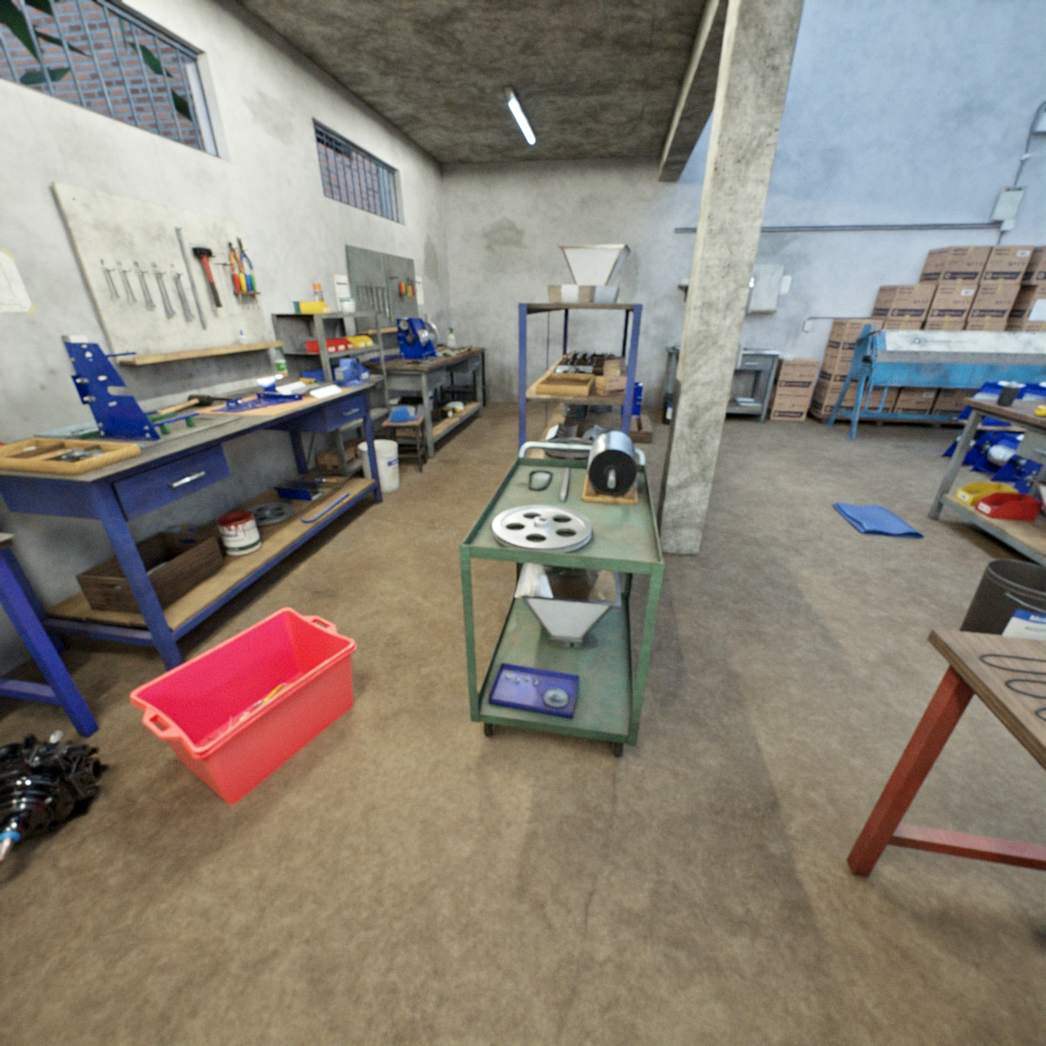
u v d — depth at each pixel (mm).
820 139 5260
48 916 1166
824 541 3040
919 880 1253
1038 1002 1035
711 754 1598
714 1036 983
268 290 3193
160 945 1116
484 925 1156
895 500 3685
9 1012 1009
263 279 3140
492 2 2743
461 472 4219
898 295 5371
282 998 1032
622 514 1550
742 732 1681
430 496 3695
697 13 2832
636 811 1417
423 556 2825
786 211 5588
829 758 1587
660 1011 1018
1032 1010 1023
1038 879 1257
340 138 3944
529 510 1513
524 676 1752
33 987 1046
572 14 2851
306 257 3551
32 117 1861
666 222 5840
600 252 2585
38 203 1902
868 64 4941
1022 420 2636
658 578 1209
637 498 1678
